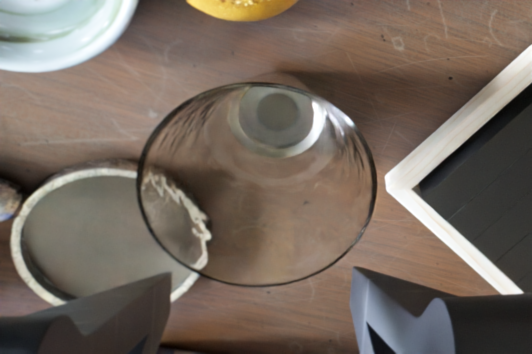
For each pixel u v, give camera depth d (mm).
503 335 118
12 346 102
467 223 403
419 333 132
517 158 393
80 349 118
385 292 156
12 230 377
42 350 104
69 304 141
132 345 147
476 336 117
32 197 372
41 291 393
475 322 118
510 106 396
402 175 397
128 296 149
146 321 156
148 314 157
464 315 119
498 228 408
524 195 402
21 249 384
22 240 385
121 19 336
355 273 182
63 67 340
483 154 388
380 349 164
